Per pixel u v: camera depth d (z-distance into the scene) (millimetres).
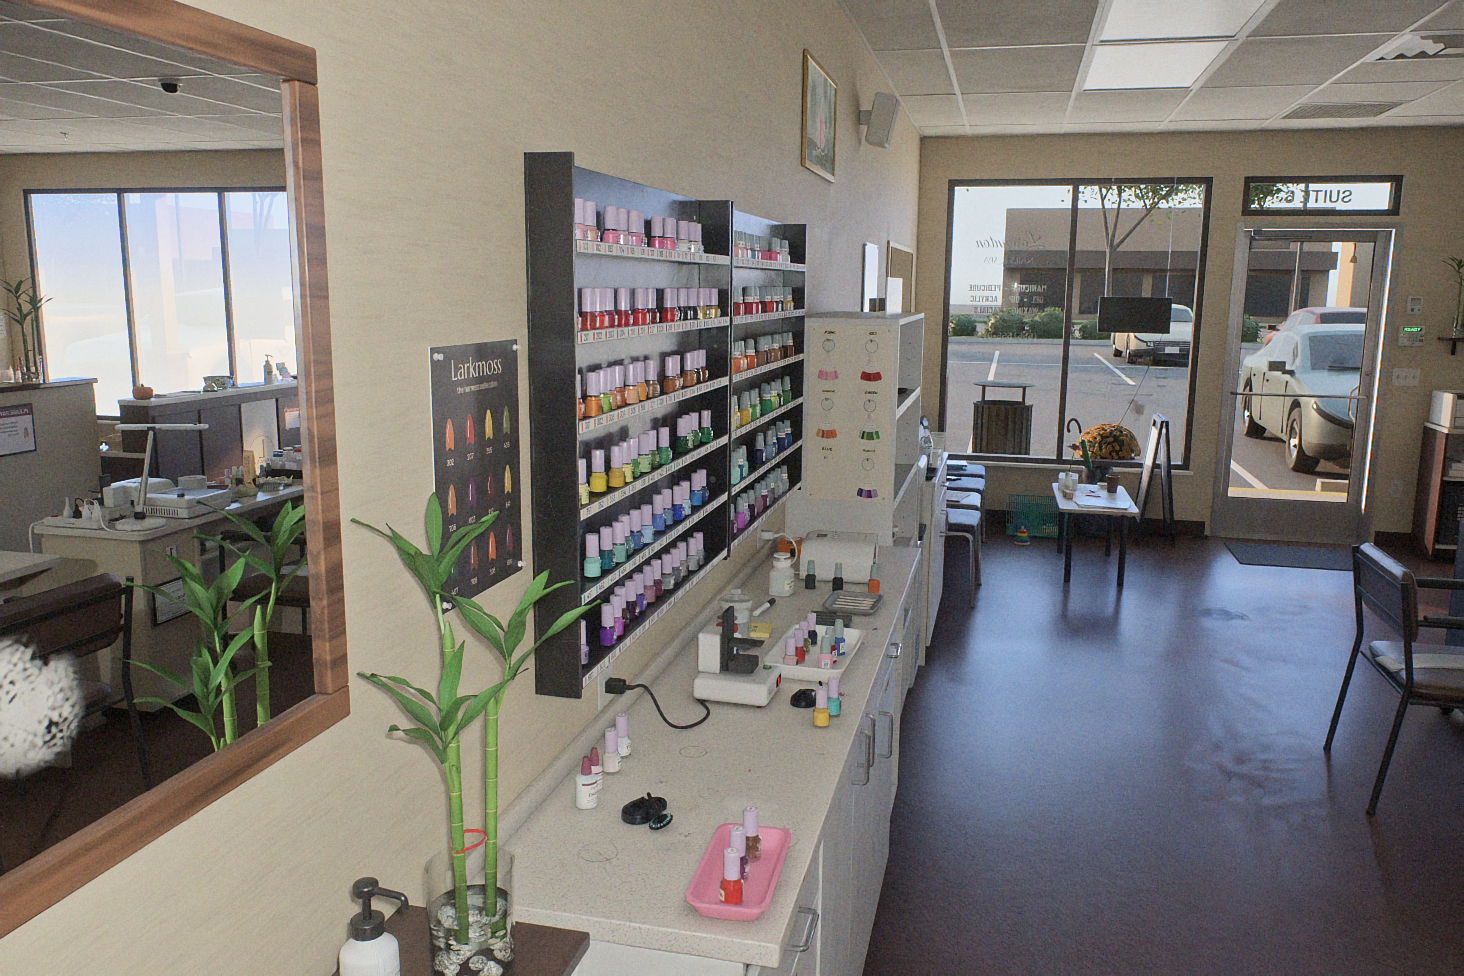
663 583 2244
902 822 3597
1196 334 7674
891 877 3261
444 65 1361
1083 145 7620
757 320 2768
